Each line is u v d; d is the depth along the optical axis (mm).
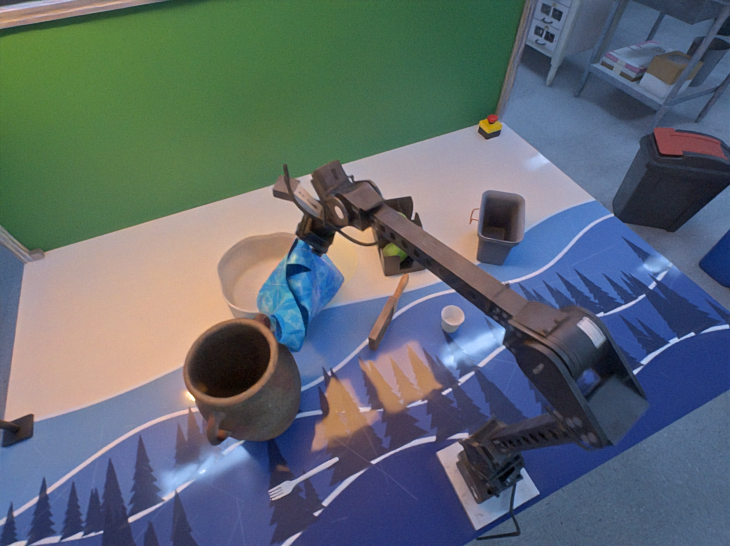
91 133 1069
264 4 1012
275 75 1159
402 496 826
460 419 920
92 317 1116
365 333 1065
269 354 936
